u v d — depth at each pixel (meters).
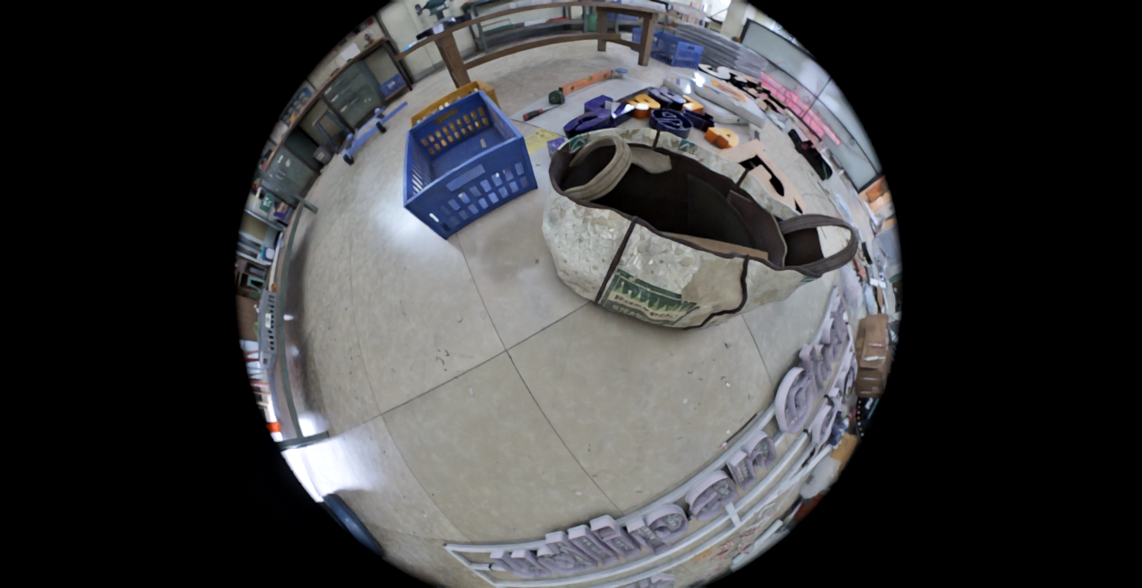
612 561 0.210
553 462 0.381
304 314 0.544
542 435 0.403
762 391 0.375
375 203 0.653
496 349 0.464
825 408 0.260
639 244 0.286
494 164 0.419
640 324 0.459
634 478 0.352
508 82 0.854
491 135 0.671
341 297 0.540
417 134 0.520
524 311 0.484
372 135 0.953
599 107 0.603
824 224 0.148
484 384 0.442
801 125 0.807
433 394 0.437
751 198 0.270
